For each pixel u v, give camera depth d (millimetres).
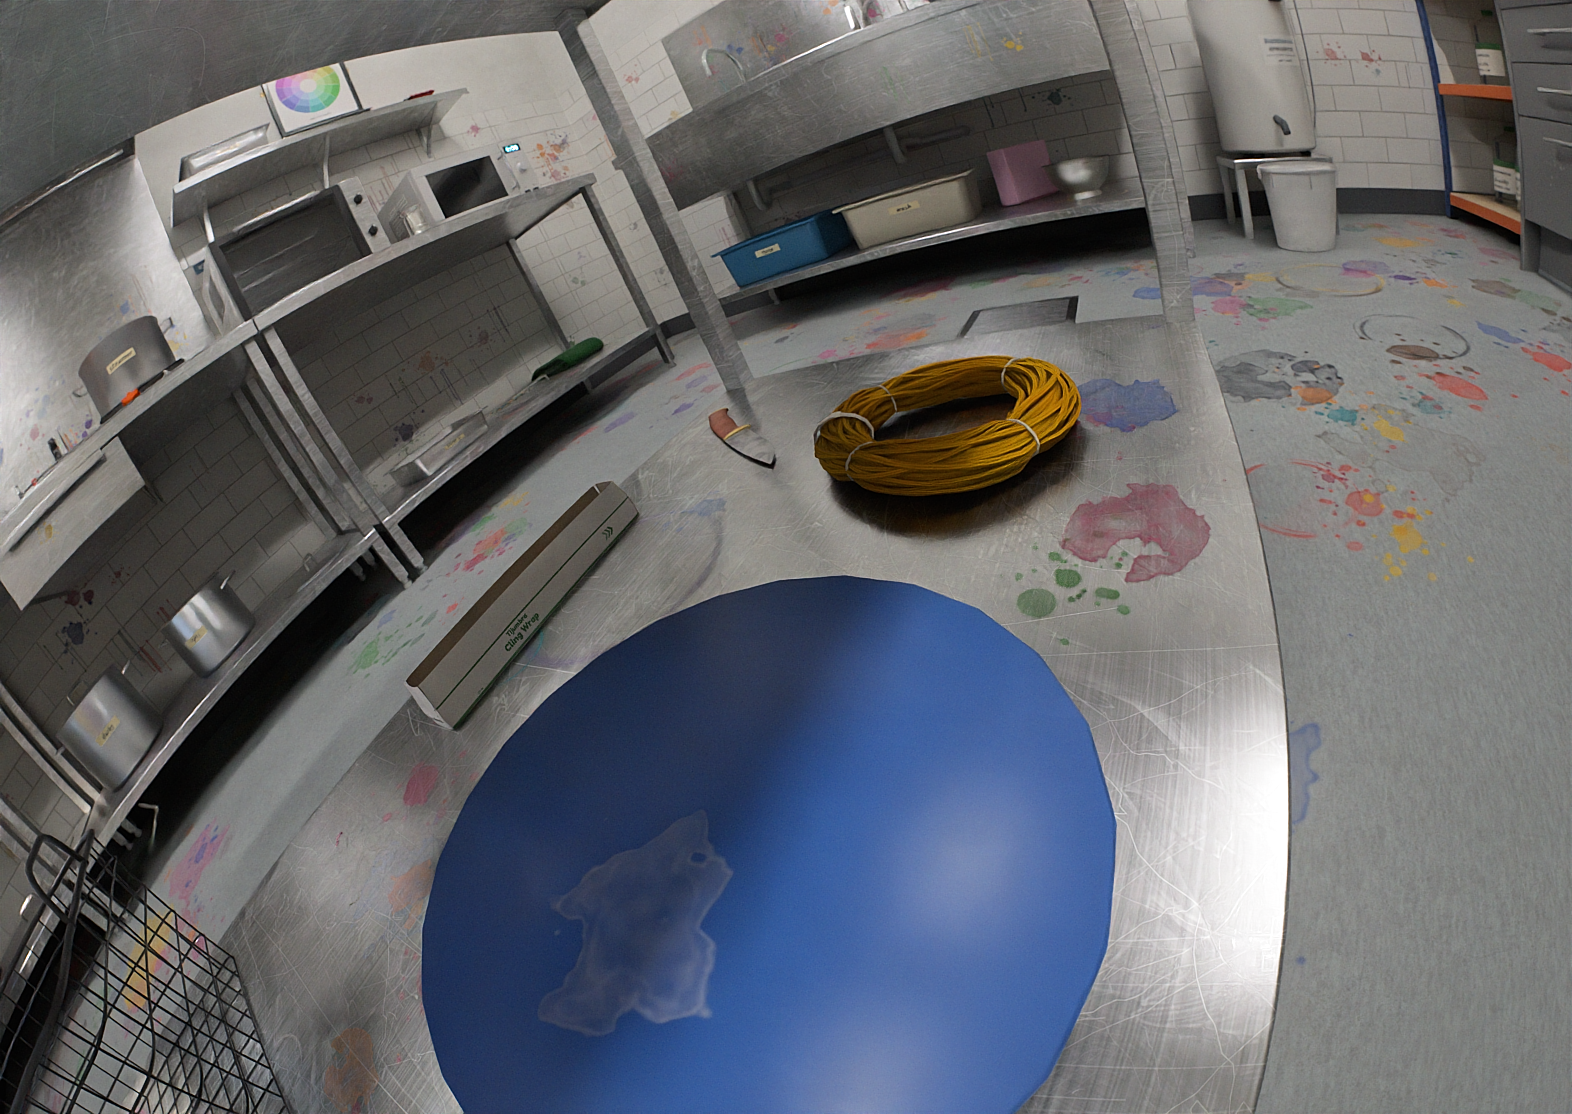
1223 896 157
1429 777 258
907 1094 98
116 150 714
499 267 2266
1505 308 589
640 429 1724
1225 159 1319
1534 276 613
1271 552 497
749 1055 117
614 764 225
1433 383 555
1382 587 396
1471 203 885
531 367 2465
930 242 1682
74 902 116
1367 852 253
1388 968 187
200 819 872
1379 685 335
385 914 280
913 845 155
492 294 2255
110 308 899
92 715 717
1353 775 299
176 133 916
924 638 222
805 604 267
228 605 1145
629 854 185
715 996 134
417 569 1565
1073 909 122
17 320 579
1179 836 184
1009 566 349
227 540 1385
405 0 336
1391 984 178
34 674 719
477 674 449
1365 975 194
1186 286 520
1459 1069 104
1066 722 168
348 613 1555
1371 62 912
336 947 262
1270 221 1461
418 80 1721
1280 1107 163
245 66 257
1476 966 144
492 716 423
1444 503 415
